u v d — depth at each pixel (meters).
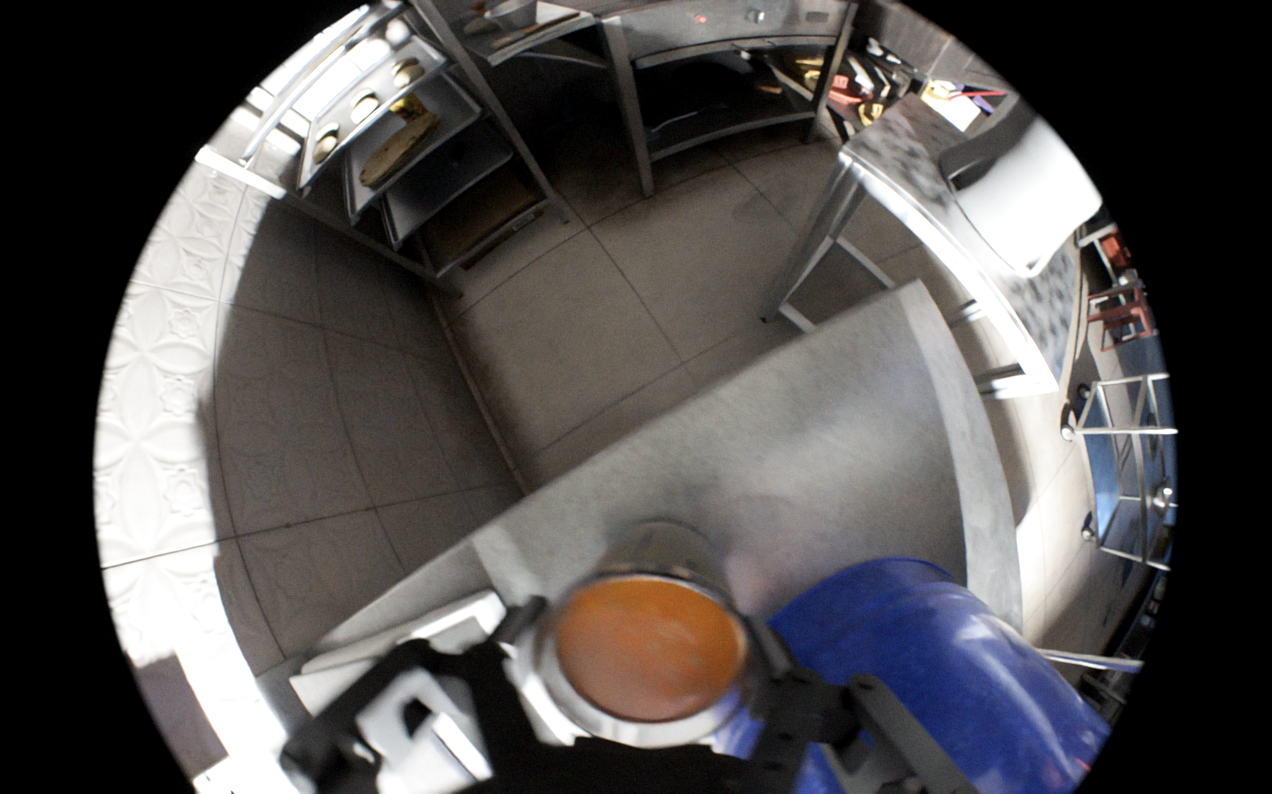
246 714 0.145
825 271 0.952
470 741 0.167
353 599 0.406
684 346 1.036
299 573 0.331
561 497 0.198
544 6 0.257
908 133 0.239
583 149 1.021
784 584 0.184
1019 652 0.067
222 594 0.193
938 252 0.302
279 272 0.413
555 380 1.095
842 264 0.939
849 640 0.129
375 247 0.657
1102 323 0.602
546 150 1.040
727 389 0.182
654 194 0.997
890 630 0.118
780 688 0.076
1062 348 0.229
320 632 0.319
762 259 0.980
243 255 0.297
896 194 0.278
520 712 0.057
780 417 0.179
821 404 0.176
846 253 0.825
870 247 0.914
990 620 0.095
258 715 0.160
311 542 0.376
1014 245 0.205
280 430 0.380
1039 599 0.853
